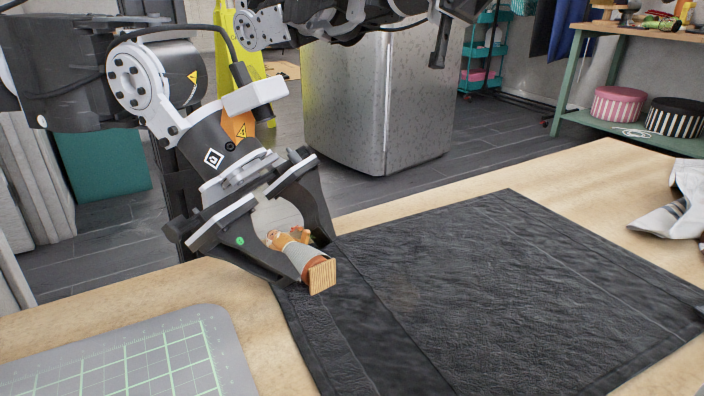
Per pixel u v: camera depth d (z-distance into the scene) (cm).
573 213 46.0
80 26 31.3
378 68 203.4
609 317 31.5
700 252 39.7
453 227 42.5
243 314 32.0
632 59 301.5
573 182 52.8
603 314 31.8
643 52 294.4
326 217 38.1
